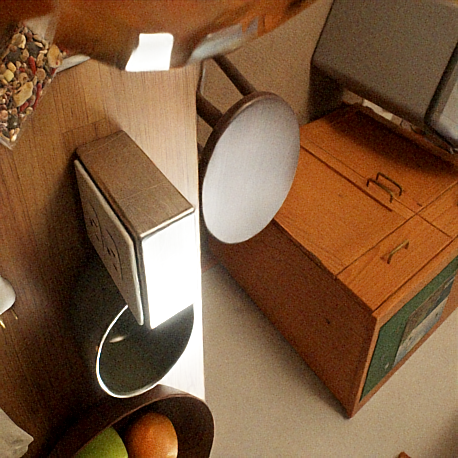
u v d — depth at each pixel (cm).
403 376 155.2
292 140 101.0
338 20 182.2
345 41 178.8
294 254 143.9
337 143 187.3
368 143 187.5
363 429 141.2
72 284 42.9
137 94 38.9
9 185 34.8
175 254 31.8
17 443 43.4
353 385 135.2
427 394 150.1
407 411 145.6
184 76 41.3
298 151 104.1
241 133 89.5
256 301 175.7
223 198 94.2
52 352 44.8
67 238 40.4
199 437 60.2
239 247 174.7
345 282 127.5
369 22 171.5
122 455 49.6
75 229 40.5
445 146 266.2
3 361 41.3
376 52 168.3
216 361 159.5
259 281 168.9
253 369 157.2
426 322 151.1
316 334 146.4
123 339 48.4
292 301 153.1
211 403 147.6
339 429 141.2
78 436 44.2
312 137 188.2
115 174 34.1
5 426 41.5
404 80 159.2
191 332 45.0
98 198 32.9
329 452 135.9
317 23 185.4
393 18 164.3
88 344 38.2
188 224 31.4
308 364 156.1
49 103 34.2
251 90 107.6
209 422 57.6
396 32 162.9
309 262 138.2
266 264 160.9
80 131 36.9
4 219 35.7
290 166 104.6
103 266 40.1
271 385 152.7
